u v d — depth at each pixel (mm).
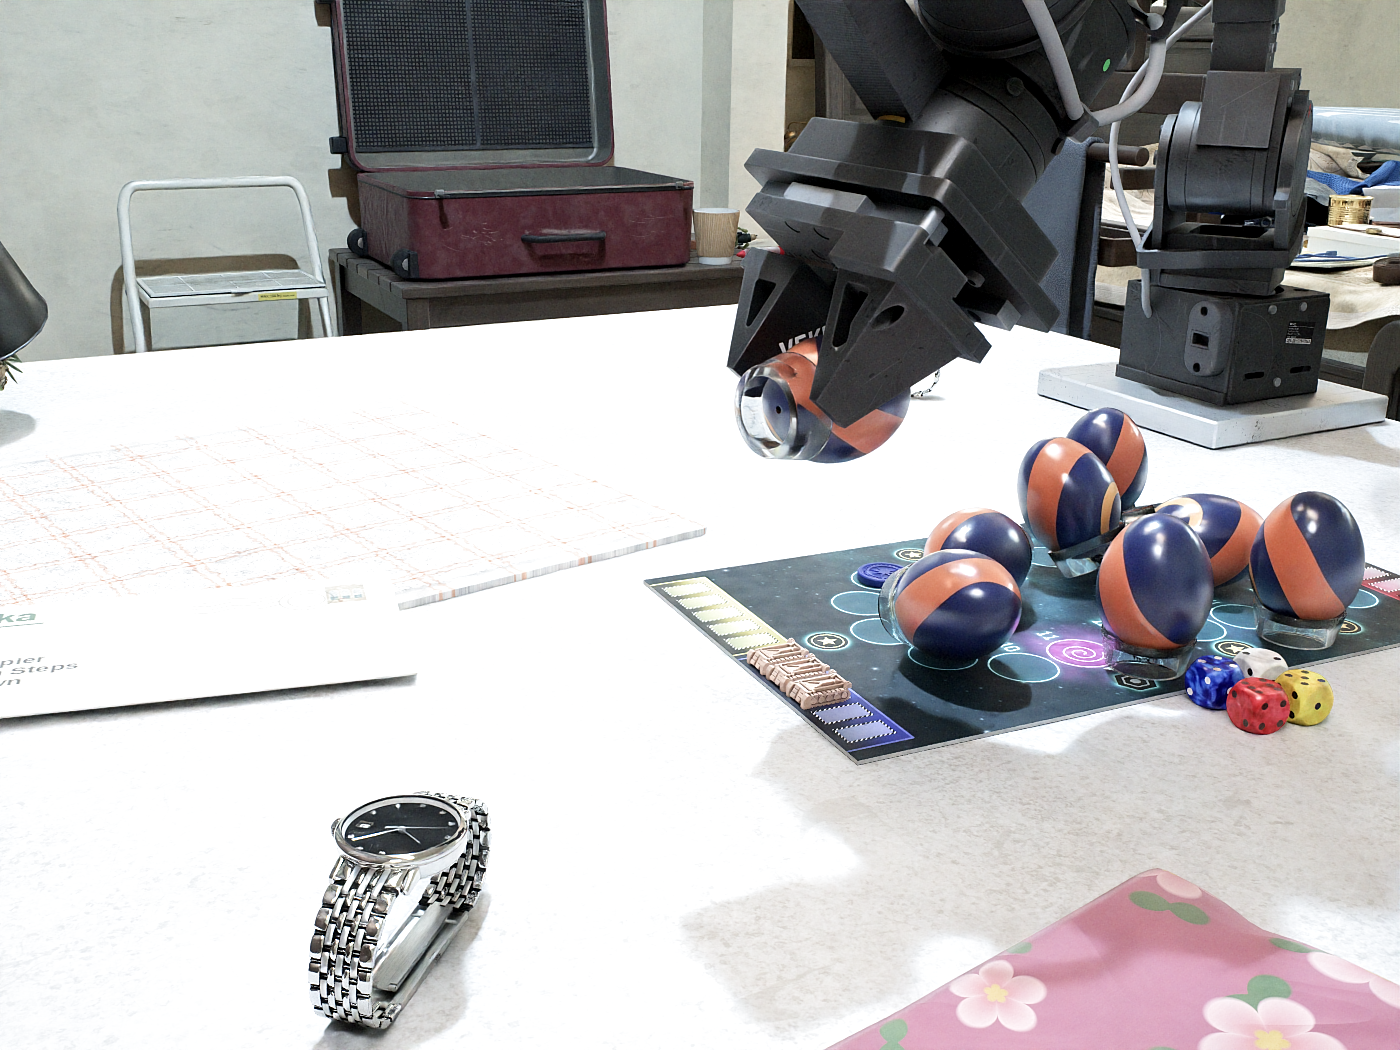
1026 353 1155
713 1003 373
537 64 3313
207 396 978
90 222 3021
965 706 537
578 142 3387
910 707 536
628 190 2938
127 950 391
